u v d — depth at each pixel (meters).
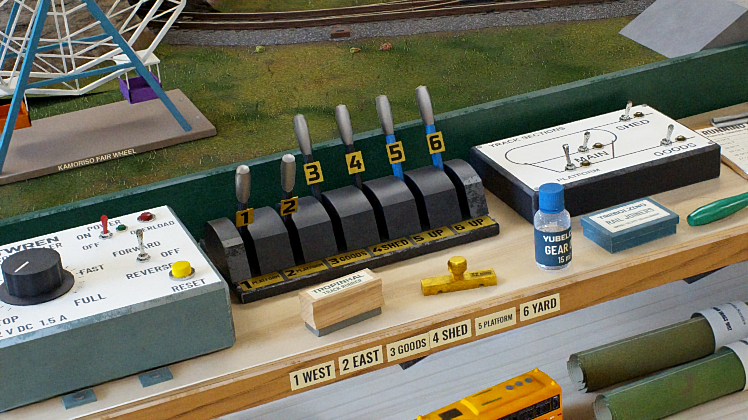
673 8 1.570
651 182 1.322
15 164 1.375
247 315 1.191
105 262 1.161
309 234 1.241
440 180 1.291
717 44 1.497
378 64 1.567
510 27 1.635
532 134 1.397
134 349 1.103
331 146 1.346
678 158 1.325
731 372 1.966
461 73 1.519
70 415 1.076
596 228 1.243
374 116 1.431
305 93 1.505
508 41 1.599
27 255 1.130
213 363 1.126
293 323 1.172
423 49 1.599
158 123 1.441
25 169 1.362
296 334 1.156
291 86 1.528
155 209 1.246
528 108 1.417
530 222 1.294
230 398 1.106
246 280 1.220
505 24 1.649
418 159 1.389
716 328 2.058
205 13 1.738
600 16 1.646
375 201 1.278
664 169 1.322
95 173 1.360
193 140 1.414
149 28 1.726
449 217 1.285
